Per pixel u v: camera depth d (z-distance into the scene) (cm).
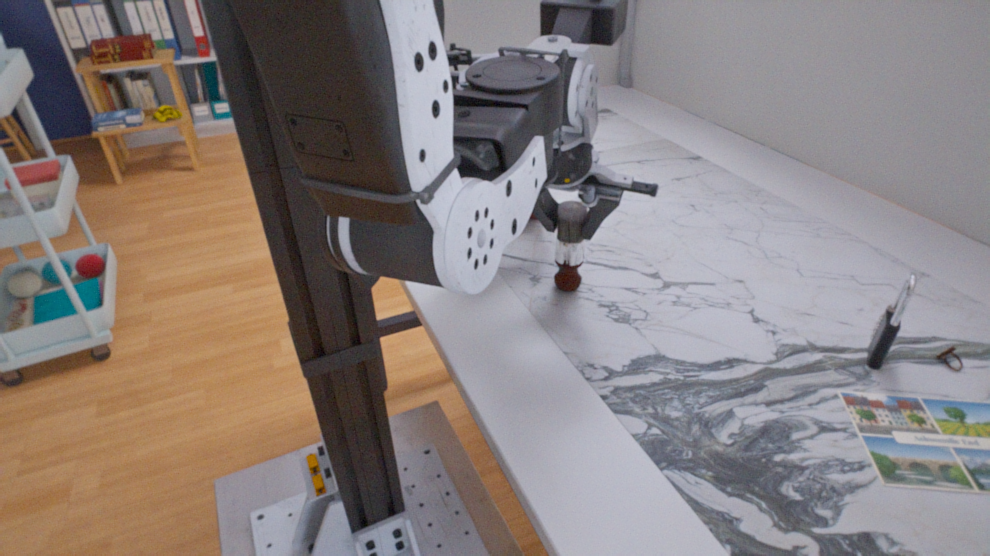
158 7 274.2
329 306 43.7
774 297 64.8
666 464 45.8
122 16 292.9
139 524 118.9
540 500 43.2
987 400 51.3
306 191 38.3
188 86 320.3
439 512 68.5
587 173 52.0
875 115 84.3
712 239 75.8
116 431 140.0
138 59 255.4
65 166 169.0
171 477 128.9
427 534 66.2
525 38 122.2
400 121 22.8
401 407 147.0
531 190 34.2
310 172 25.2
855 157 88.9
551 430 48.9
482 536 67.0
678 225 79.0
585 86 42.6
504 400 51.8
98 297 168.2
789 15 93.2
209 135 314.8
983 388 52.6
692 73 116.8
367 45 20.4
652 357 56.5
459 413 145.3
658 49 124.4
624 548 39.9
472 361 56.2
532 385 53.4
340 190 25.1
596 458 46.4
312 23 20.0
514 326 60.7
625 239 75.8
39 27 281.4
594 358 56.4
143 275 198.4
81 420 142.9
